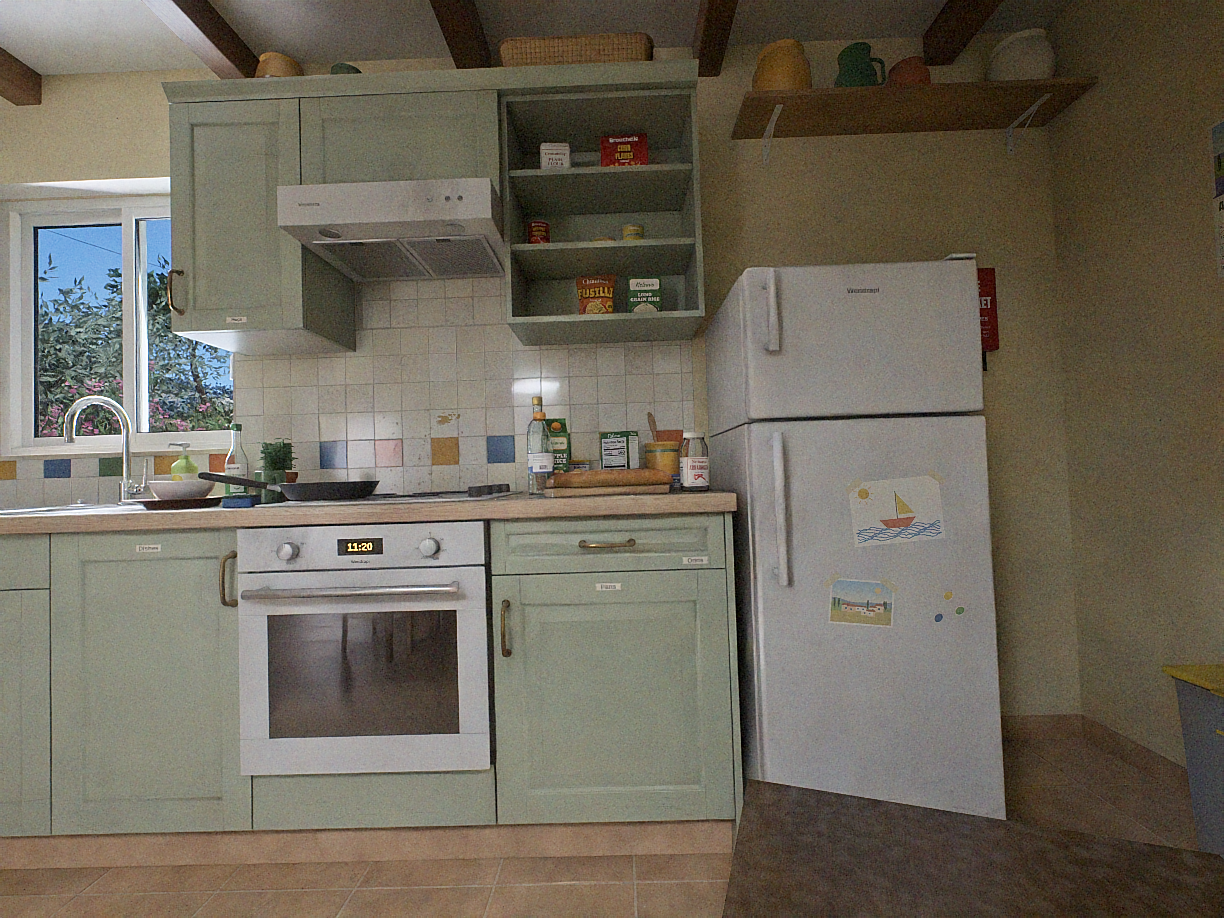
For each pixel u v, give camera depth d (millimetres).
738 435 1390
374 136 1602
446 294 1911
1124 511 1665
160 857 1365
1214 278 1395
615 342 1893
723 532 1306
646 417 1890
